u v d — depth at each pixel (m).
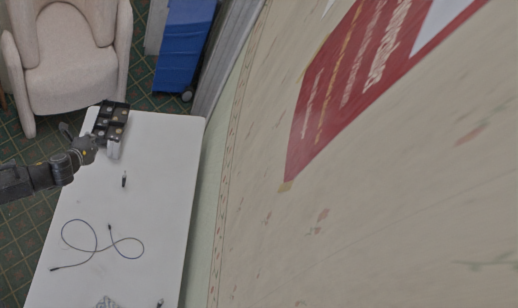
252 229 0.664
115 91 2.267
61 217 1.254
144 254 1.167
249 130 0.868
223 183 0.989
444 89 0.387
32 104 2.180
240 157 0.878
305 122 0.582
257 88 0.925
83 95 2.157
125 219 1.232
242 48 1.312
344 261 0.384
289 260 0.490
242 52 1.290
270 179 0.639
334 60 0.590
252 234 0.658
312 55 0.677
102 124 1.386
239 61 1.285
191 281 1.125
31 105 2.196
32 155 2.388
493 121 0.337
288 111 0.667
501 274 0.285
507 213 0.298
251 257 0.635
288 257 0.495
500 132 0.329
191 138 1.371
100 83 2.137
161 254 1.163
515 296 0.277
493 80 0.358
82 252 1.186
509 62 0.358
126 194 1.279
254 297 0.580
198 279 1.029
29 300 1.120
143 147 1.370
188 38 2.202
